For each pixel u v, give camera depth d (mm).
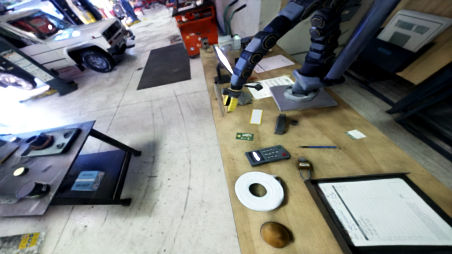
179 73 3220
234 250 1152
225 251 1160
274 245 455
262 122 812
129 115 2617
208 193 1470
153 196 1571
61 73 5064
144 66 3901
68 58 3692
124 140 2228
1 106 4259
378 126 1538
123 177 1604
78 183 1558
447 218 436
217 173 1583
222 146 768
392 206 477
